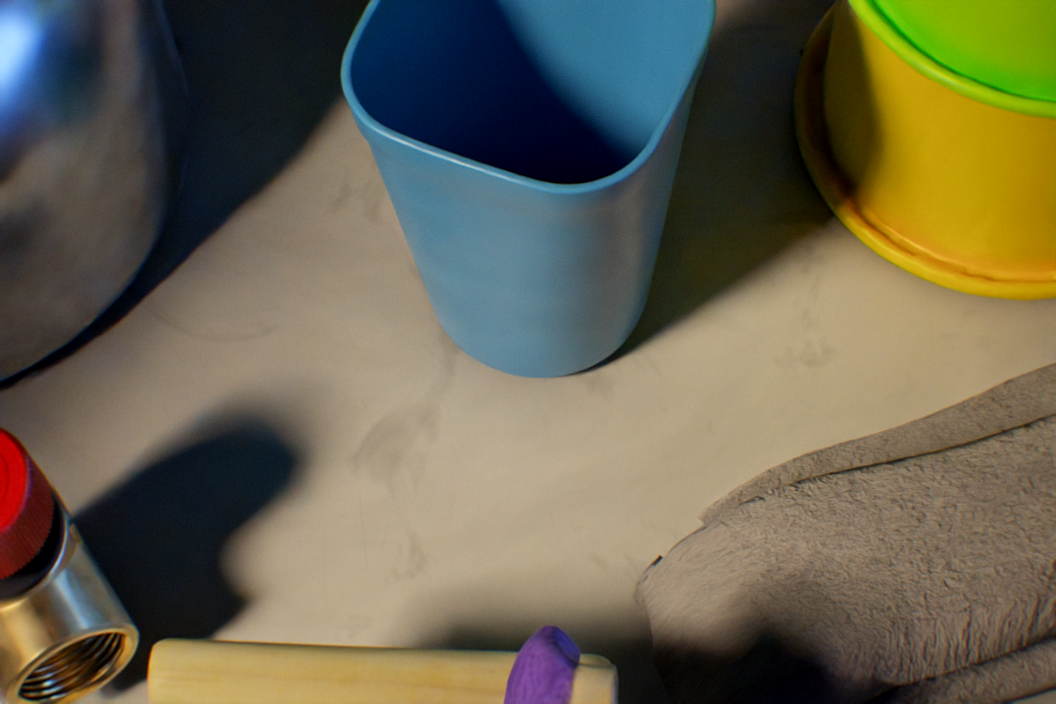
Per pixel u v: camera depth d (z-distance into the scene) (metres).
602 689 0.342
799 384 0.480
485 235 0.416
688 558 0.426
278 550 0.464
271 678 0.379
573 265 0.420
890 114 0.461
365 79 0.413
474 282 0.438
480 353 0.473
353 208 0.504
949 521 0.420
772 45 0.524
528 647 0.352
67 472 0.474
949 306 0.488
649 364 0.483
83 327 0.481
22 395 0.483
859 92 0.469
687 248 0.497
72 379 0.485
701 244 0.497
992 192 0.461
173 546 0.465
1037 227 0.469
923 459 0.429
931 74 0.430
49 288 0.461
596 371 0.482
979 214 0.469
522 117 0.475
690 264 0.495
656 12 0.429
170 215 0.495
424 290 0.493
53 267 0.456
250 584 0.460
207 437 0.477
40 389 0.484
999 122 0.439
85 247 0.461
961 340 0.484
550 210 0.395
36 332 0.469
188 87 0.522
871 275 0.492
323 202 0.505
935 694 0.425
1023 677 0.428
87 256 0.464
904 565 0.415
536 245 0.412
